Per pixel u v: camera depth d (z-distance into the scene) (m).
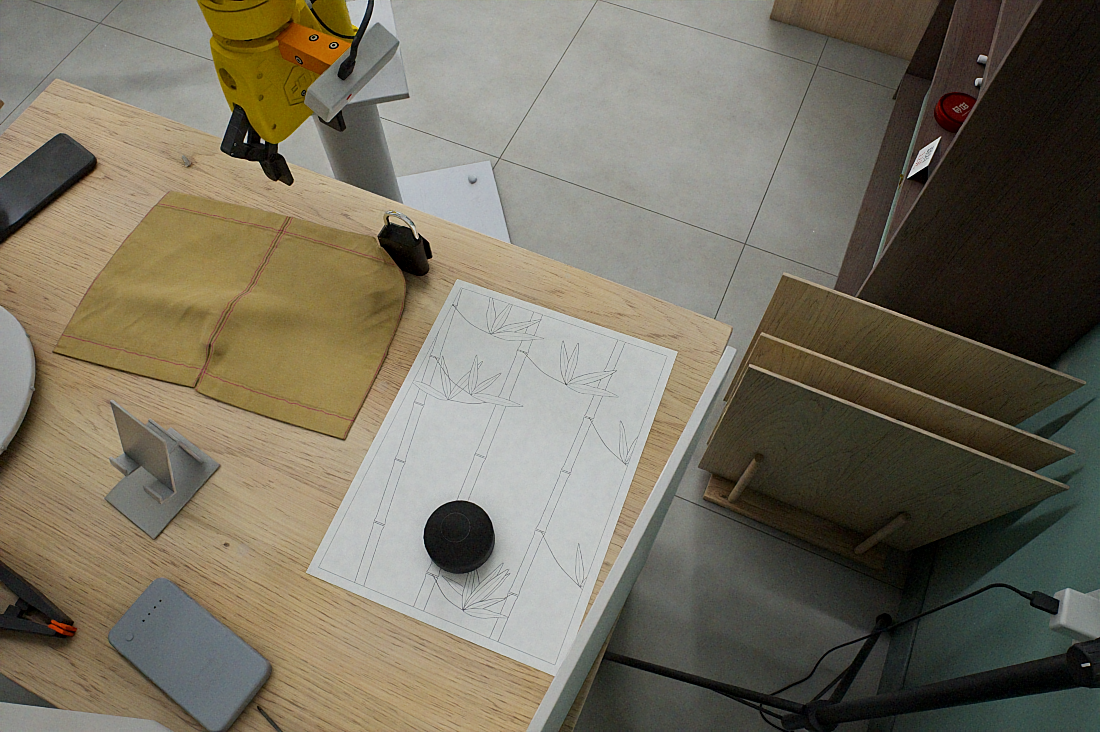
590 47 2.035
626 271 1.727
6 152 0.963
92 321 0.849
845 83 1.972
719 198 1.813
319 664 0.693
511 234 1.774
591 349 0.830
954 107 1.349
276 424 0.796
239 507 0.758
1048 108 0.839
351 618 0.711
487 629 0.705
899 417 1.065
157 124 0.979
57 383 0.819
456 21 2.084
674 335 0.837
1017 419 1.139
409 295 0.862
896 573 1.430
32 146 0.966
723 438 1.292
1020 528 1.068
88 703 0.679
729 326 0.841
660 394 0.806
